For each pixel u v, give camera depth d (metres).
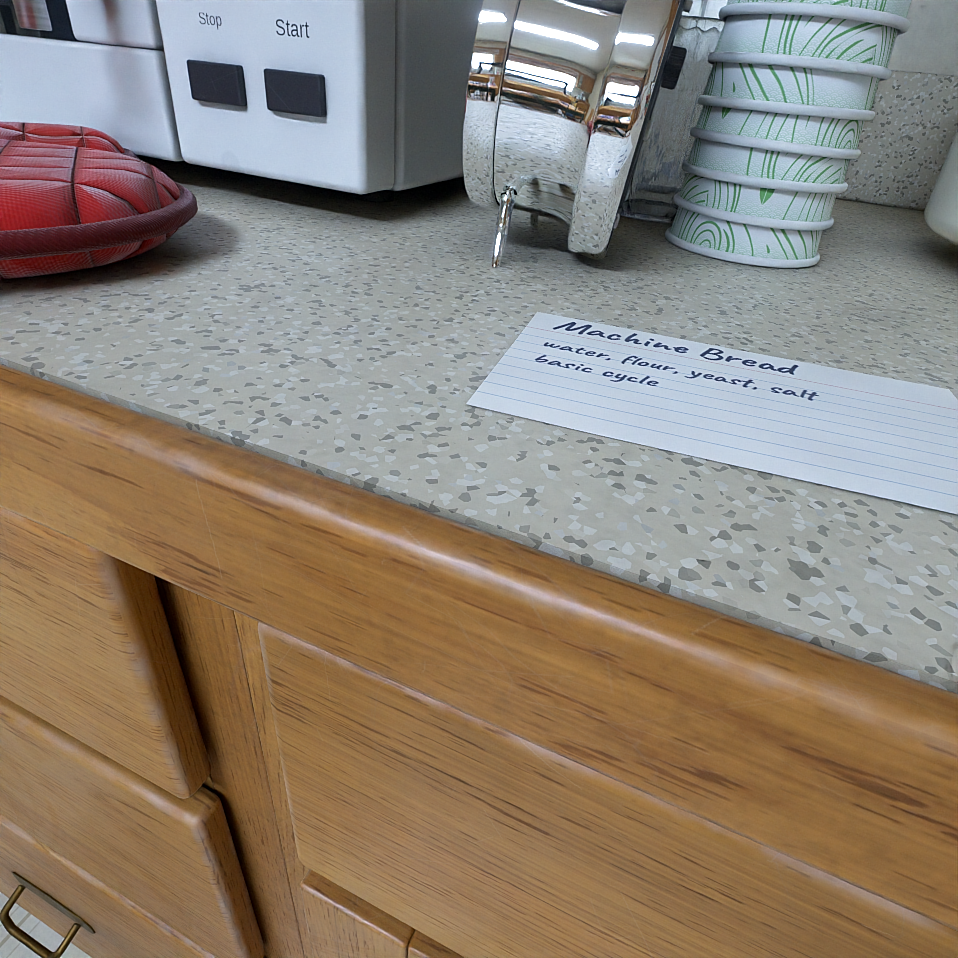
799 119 0.259
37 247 0.170
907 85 0.493
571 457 0.127
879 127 0.512
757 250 0.288
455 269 0.239
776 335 0.206
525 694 0.105
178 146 0.307
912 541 0.112
